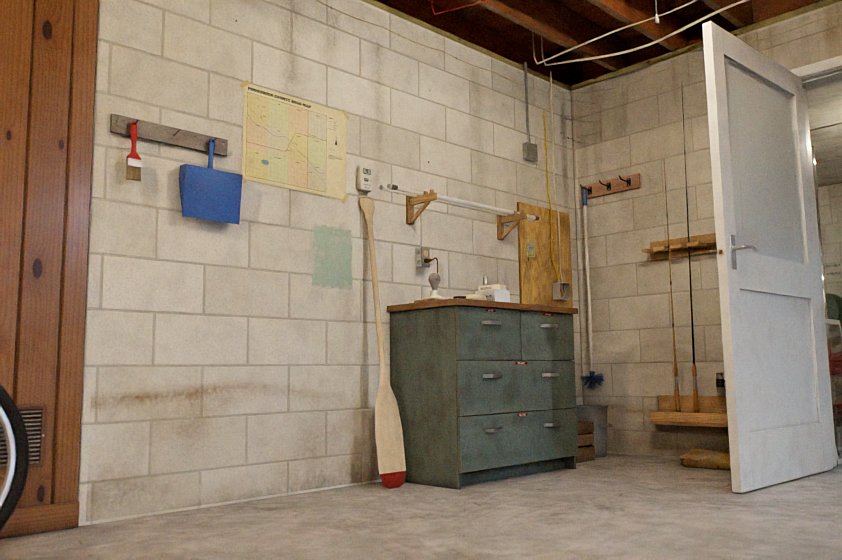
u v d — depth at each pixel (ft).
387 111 12.428
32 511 8.027
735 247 10.356
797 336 11.733
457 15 14.704
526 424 11.775
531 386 11.959
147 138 9.369
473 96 14.040
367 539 7.546
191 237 9.729
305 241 10.996
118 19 9.328
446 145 13.375
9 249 8.157
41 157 8.484
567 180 15.962
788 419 11.194
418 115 12.945
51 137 8.582
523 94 15.151
